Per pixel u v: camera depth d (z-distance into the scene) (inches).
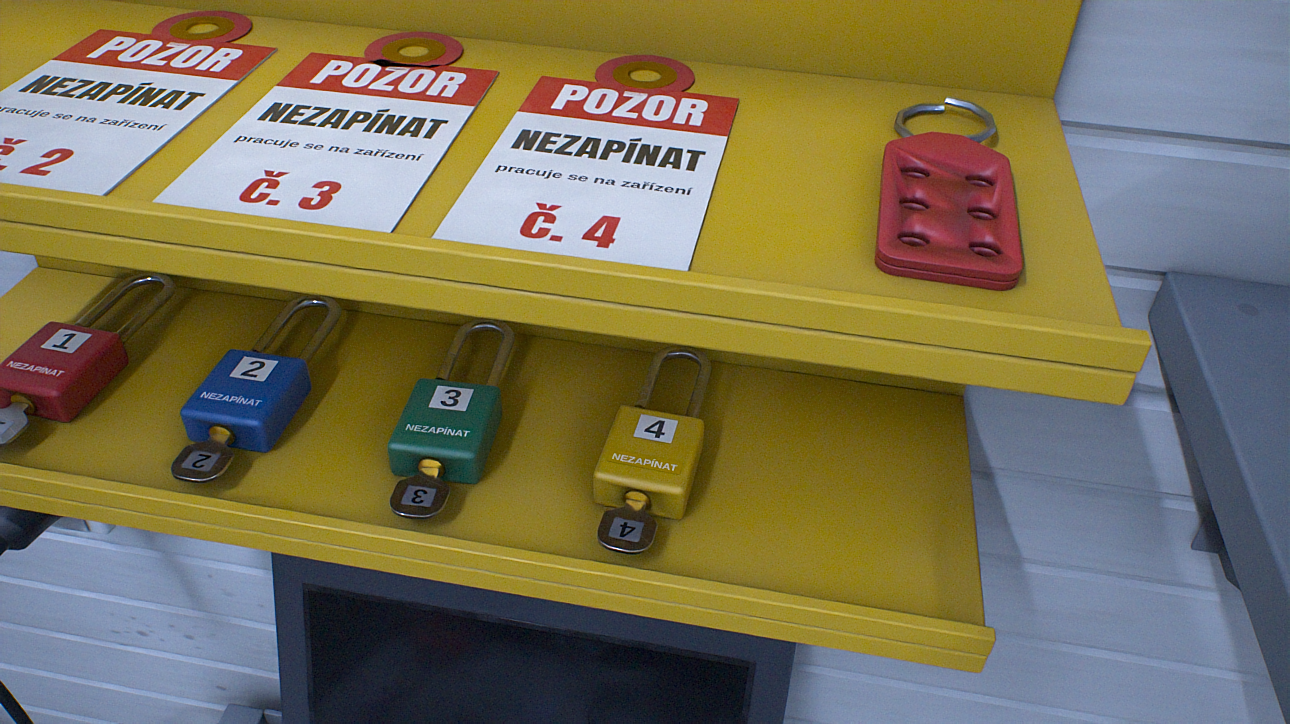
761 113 14.48
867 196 12.75
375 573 24.07
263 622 28.73
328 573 24.30
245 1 16.65
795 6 15.08
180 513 15.88
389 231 11.71
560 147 13.42
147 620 29.62
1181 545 20.57
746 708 23.67
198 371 18.75
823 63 15.53
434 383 17.55
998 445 19.85
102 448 17.14
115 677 32.07
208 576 27.64
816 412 18.39
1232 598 21.30
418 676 24.93
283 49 15.70
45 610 30.32
